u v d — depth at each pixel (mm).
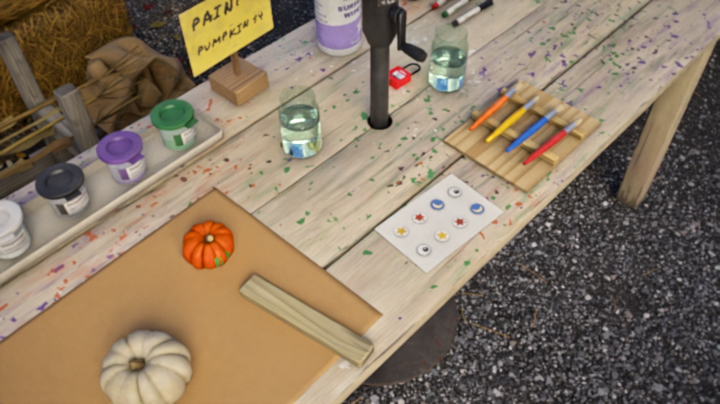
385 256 1166
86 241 1195
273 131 1375
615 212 2191
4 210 1148
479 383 1810
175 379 956
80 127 1594
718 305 1952
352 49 1531
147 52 2561
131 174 1258
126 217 1230
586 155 1319
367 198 1253
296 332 1070
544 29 1592
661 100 1892
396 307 1098
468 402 1771
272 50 1552
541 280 2020
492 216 1219
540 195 1253
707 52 1746
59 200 1226
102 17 2487
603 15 1626
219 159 1324
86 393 1007
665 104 1890
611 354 1856
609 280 2017
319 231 1203
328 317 1067
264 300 1085
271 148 1343
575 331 1909
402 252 1169
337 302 1105
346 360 1037
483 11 1644
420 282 1130
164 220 1225
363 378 1038
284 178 1289
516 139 1300
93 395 1005
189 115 1294
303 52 1546
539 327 1919
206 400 997
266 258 1165
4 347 1059
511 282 2013
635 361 1845
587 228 2151
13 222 1125
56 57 2430
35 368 1035
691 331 1905
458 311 1953
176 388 958
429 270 1143
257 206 1244
